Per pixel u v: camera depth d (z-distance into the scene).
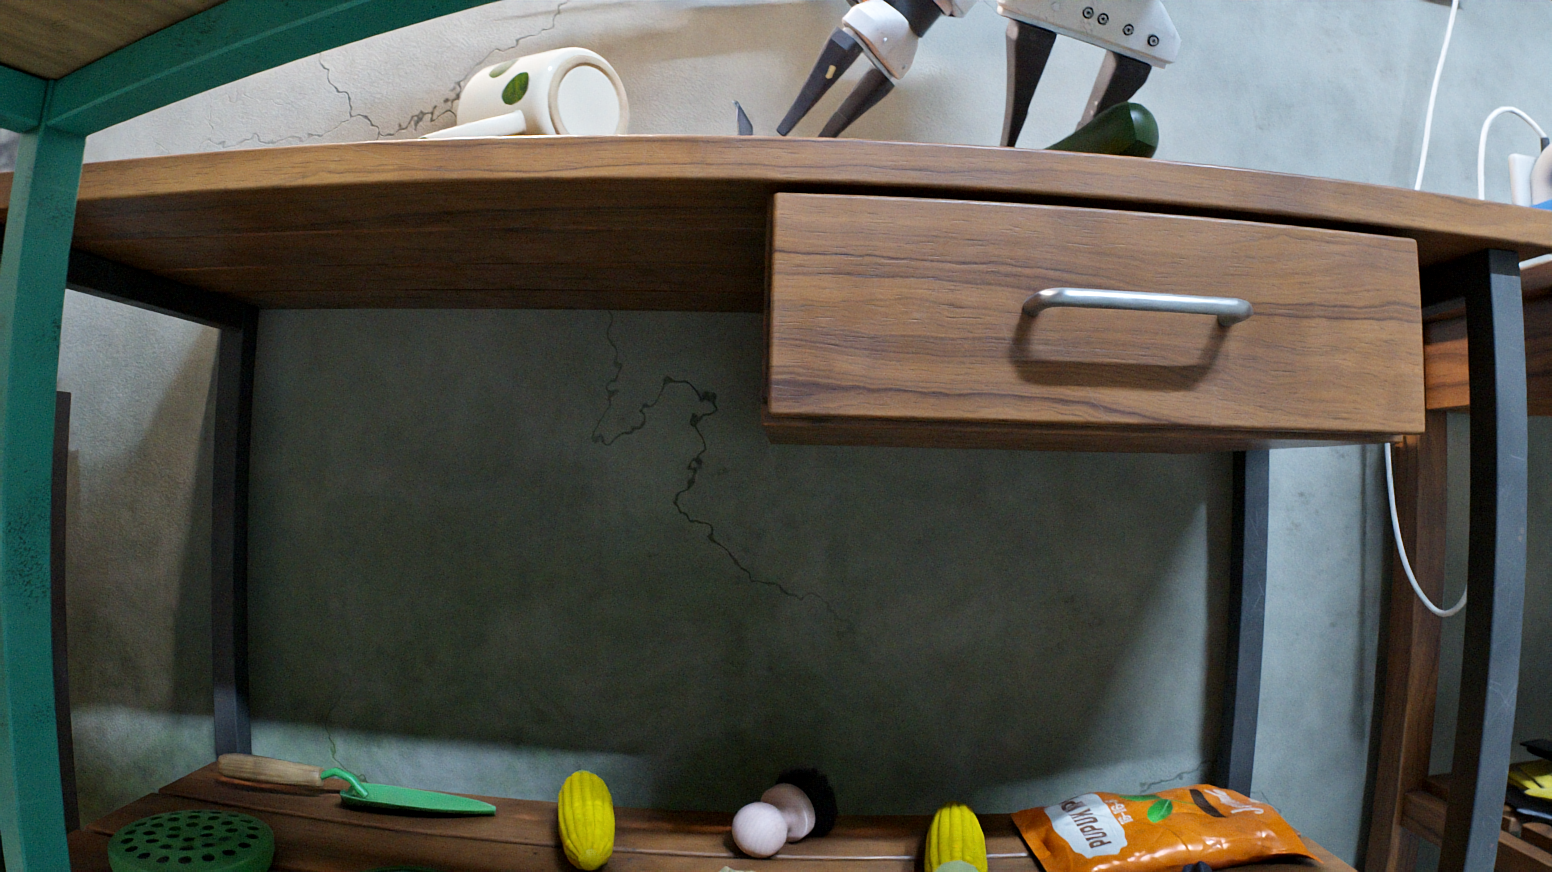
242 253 0.663
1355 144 0.953
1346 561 0.927
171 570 0.918
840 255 0.497
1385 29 0.962
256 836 0.670
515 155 0.499
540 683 0.916
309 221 0.576
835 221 0.498
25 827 0.393
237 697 0.867
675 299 0.866
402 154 0.499
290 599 0.918
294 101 0.947
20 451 0.410
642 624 0.920
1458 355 0.815
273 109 0.947
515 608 0.920
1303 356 0.496
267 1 0.343
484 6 0.954
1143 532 0.928
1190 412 0.493
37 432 0.420
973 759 0.914
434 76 0.949
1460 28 0.964
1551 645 0.923
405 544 0.922
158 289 0.734
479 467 0.927
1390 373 0.496
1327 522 0.929
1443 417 0.869
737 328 0.936
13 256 0.411
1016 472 0.930
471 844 0.732
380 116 0.947
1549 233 0.502
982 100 0.951
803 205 0.498
